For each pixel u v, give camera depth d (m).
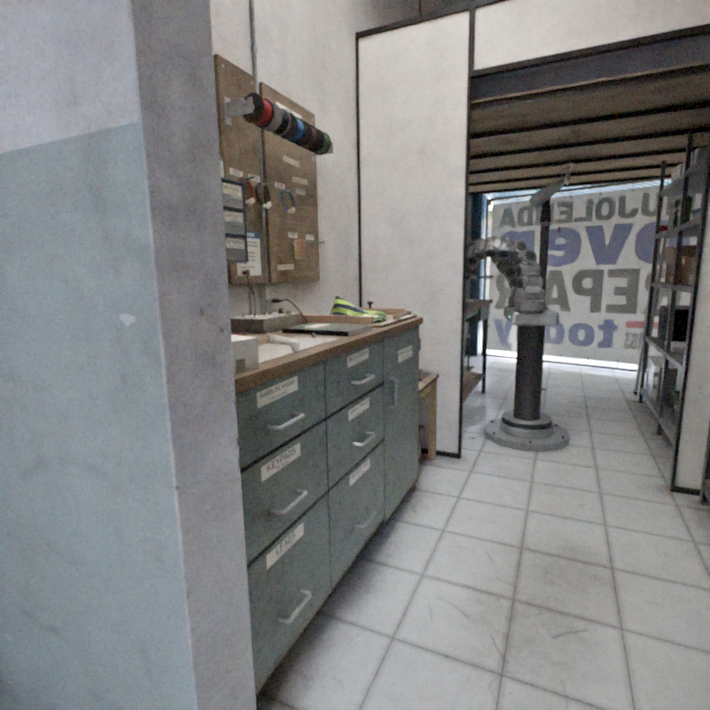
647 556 1.744
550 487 2.316
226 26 1.603
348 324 1.678
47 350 0.732
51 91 0.628
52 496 0.799
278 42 1.886
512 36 2.214
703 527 1.931
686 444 2.193
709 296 2.057
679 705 1.144
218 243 0.710
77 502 0.769
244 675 0.841
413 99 2.463
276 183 1.893
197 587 0.713
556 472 2.487
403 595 1.558
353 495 1.525
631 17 2.006
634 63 4.871
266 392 1.032
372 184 2.642
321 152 2.039
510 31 2.214
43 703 0.949
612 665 1.265
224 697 0.791
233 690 0.813
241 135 1.676
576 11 2.087
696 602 1.497
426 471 2.530
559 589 1.573
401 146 2.534
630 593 1.546
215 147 0.691
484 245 2.736
